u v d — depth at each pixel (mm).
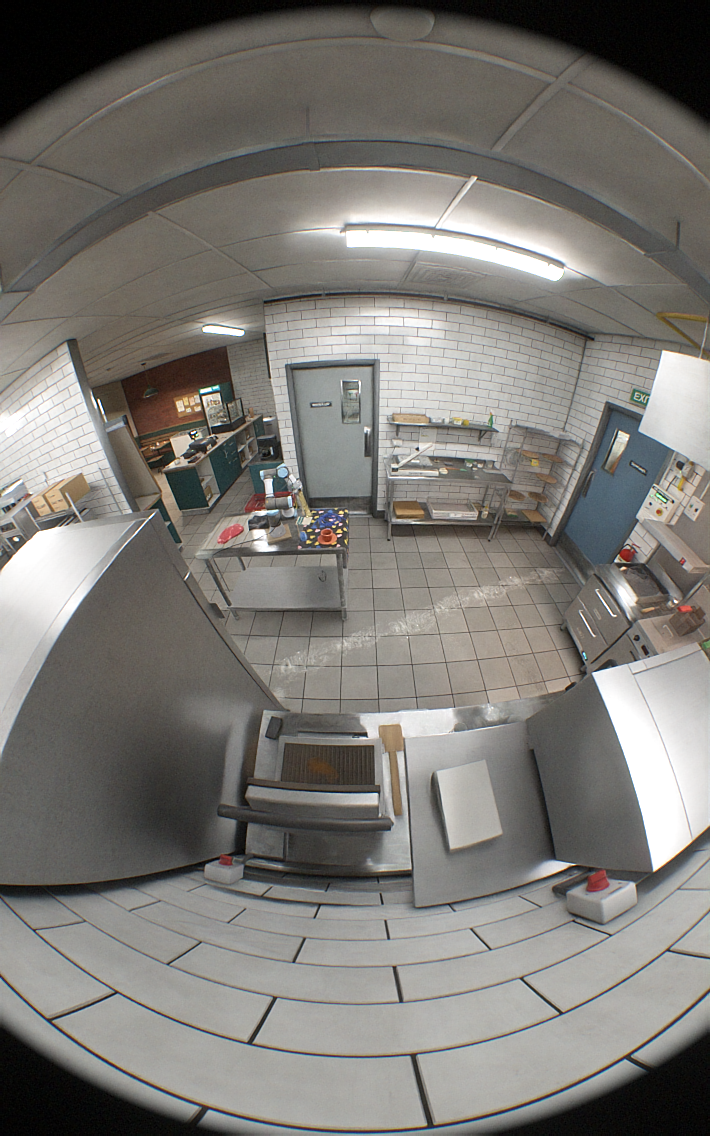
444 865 395
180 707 564
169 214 328
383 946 198
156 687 489
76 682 284
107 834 235
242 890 376
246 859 558
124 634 414
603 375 1810
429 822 477
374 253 1024
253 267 1068
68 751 232
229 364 5081
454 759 588
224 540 1976
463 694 1968
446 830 442
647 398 1359
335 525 2099
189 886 321
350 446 3148
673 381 632
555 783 443
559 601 2616
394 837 707
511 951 127
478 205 419
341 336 2158
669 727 289
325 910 332
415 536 3490
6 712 161
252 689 1049
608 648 1613
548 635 2308
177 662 581
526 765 548
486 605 2625
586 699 414
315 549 1888
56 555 417
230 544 1964
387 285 1689
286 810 510
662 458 1451
